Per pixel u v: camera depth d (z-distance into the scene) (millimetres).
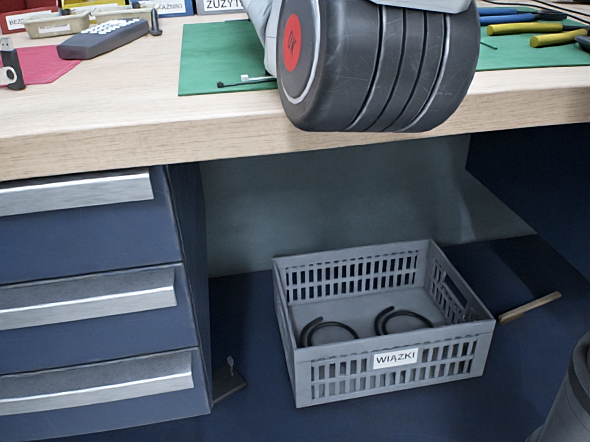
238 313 1218
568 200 894
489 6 856
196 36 669
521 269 1339
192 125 399
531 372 1036
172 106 421
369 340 900
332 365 1040
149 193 421
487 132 1138
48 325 517
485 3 888
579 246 879
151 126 394
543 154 949
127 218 467
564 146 886
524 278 1306
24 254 467
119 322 532
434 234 1502
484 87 441
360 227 1436
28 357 534
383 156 1322
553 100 450
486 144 1148
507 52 542
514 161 1047
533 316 1181
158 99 439
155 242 487
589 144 821
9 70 473
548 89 443
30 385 537
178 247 496
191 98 439
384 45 240
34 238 460
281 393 1009
